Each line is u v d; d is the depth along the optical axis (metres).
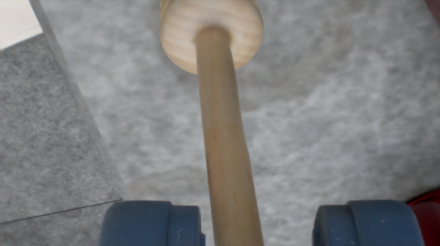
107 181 1.317
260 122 0.178
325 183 0.195
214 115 0.106
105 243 0.072
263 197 0.197
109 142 0.179
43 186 1.314
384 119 0.180
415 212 0.170
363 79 0.170
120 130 0.176
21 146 1.240
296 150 0.186
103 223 0.076
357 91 0.173
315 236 0.078
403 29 0.161
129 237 0.072
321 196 0.199
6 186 1.308
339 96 0.174
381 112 0.178
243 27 0.127
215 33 0.124
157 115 0.174
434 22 0.160
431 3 0.119
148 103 0.171
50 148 1.249
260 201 0.198
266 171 0.190
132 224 0.073
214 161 0.099
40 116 1.196
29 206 1.350
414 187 0.199
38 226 1.392
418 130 0.184
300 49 0.163
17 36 0.282
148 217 0.074
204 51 0.120
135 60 0.162
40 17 0.153
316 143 0.184
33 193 1.326
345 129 0.182
